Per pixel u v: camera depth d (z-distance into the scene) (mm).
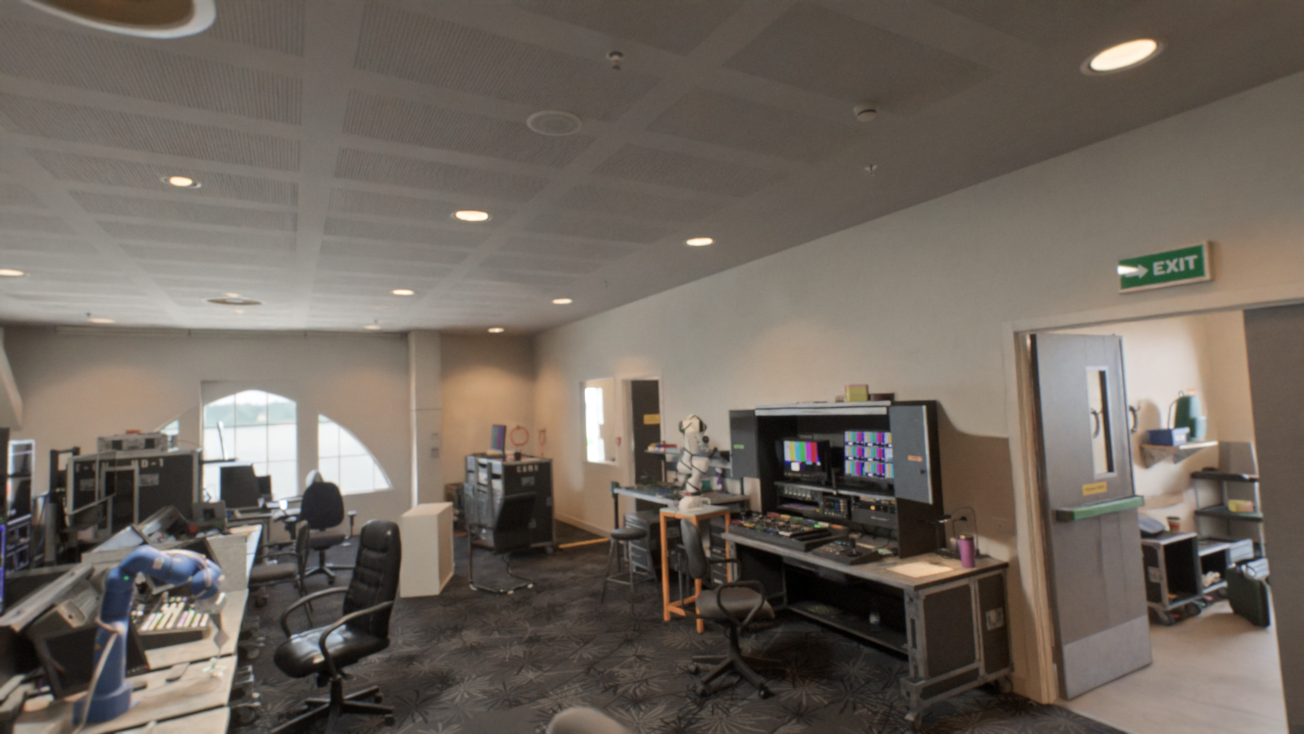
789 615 5140
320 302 6986
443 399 10200
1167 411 6148
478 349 10530
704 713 3589
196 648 2855
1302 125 2689
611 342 8306
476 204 3882
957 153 3385
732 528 4733
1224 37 2394
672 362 6985
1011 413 3706
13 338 7813
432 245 4790
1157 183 3110
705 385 6433
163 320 7818
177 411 8522
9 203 3626
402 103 2597
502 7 2007
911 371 4306
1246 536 6422
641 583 6215
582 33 2159
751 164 3405
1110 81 2679
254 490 6779
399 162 3198
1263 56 2551
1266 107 2782
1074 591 3709
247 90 2463
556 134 2923
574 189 3682
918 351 4258
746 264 5842
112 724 2181
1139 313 3160
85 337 8127
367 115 2691
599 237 4742
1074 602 3701
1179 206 3036
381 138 2916
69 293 6067
